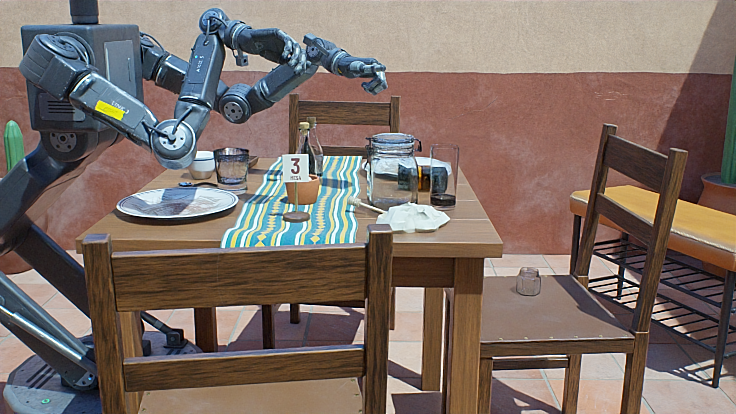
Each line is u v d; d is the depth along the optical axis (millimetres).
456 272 1483
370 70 1700
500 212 3672
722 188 3222
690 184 3629
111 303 977
